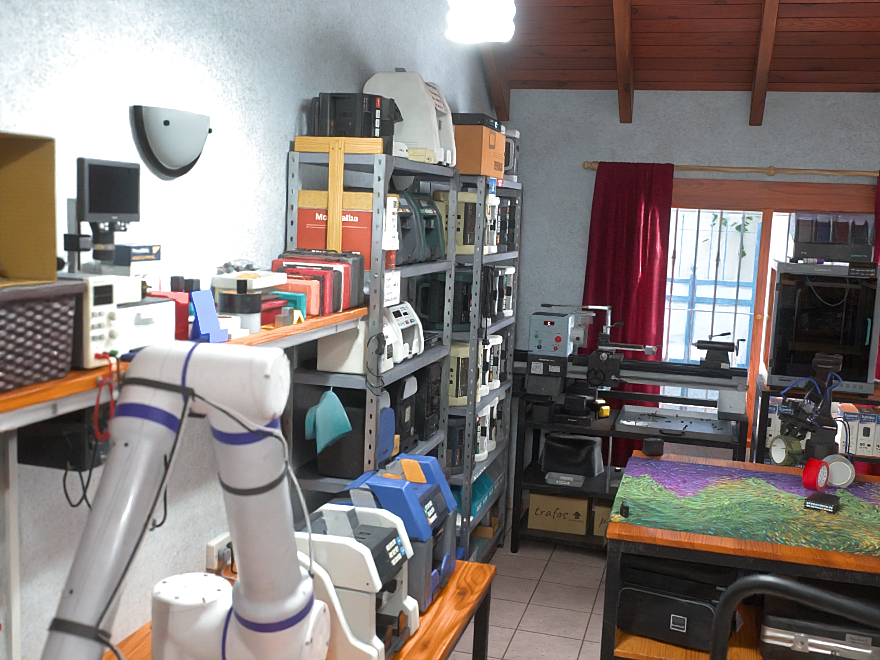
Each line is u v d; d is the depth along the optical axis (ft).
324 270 8.996
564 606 14.709
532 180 18.595
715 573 9.360
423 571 8.127
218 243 8.600
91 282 5.415
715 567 9.450
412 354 11.330
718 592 9.349
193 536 8.440
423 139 11.383
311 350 10.859
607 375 16.571
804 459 12.244
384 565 7.207
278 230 9.781
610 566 9.275
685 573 9.478
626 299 18.202
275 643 5.898
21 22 5.965
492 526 17.117
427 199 12.017
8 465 6.020
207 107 8.229
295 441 10.619
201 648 6.058
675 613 9.419
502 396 16.545
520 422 16.606
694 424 16.872
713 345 16.338
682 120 17.700
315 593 6.972
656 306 17.931
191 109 7.981
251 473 5.322
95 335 5.483
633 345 16.541
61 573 6.676
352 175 11.673
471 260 13.842
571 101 18.218
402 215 10.813
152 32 7.347
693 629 9.348
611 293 18.189
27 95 6.069
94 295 5.452
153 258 6.832
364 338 9.980
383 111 10.177
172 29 7.611
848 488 11.078
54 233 5.049
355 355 10.028
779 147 17.290
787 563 8.810
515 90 18.487
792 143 17.222
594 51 17.130
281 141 9.687
